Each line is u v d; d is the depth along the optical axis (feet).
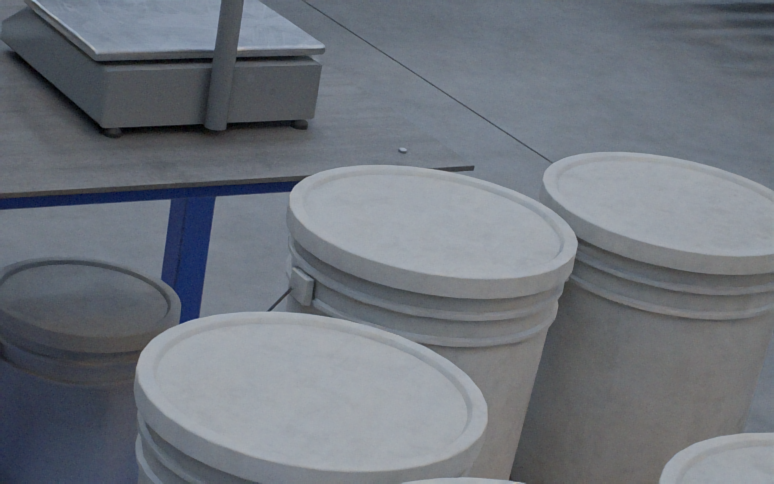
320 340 6.921
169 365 6.592
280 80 9.383
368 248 7.672
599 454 8.495
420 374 6.807
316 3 20.843
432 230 7.920
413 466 6.213
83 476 10.018
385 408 6.555
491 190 8.370
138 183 8.650
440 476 6.302
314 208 7.936
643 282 8.171
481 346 7.703
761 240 8.351
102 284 10.237
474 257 7.748
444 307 7.597
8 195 8.367
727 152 18.697
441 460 6.278
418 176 8.403
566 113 18.977
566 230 8.080
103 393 9.855
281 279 14.773
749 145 18.966
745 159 18.602
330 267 7.692
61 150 8.847
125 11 9.493
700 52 21.371
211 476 6.239
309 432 6.338
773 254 8.203
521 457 8.799
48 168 8.647
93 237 14.925
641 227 8.277
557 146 18.145
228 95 9.184
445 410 6.605
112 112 9.032
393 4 21.216
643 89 19.966
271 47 9.361
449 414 6.585
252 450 6.148
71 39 9.132
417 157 9.422
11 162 8.644
